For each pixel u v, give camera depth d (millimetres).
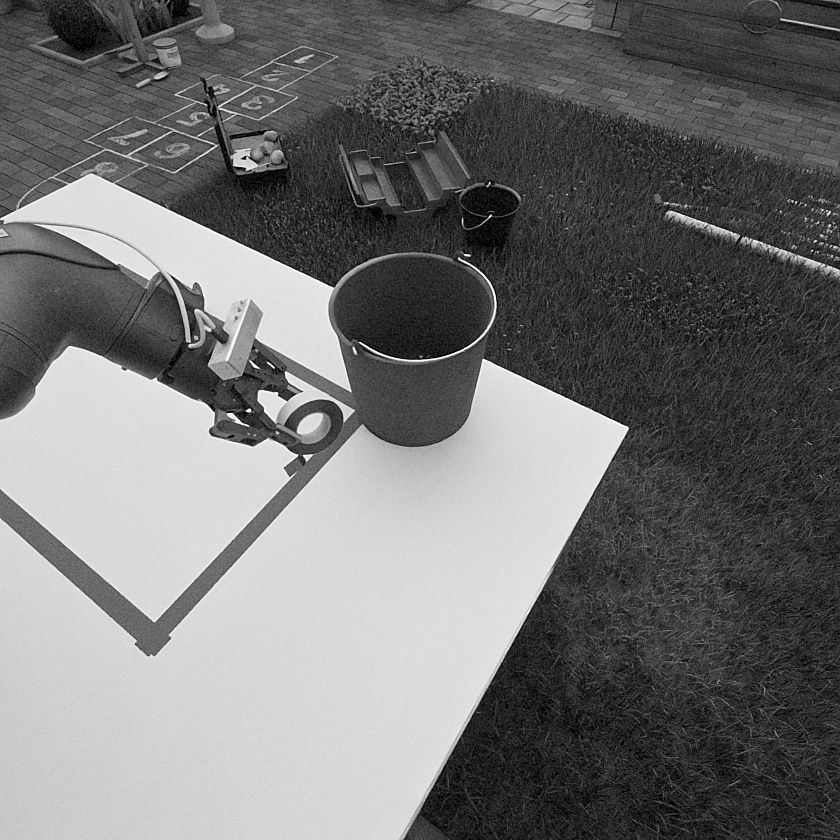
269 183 3188
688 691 1619
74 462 1082
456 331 1151
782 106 3983
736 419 2227
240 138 3398
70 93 4083
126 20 4112
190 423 1141
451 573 946
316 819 737
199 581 935
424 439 1085
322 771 770
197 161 3482
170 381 587
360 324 1113
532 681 1634
